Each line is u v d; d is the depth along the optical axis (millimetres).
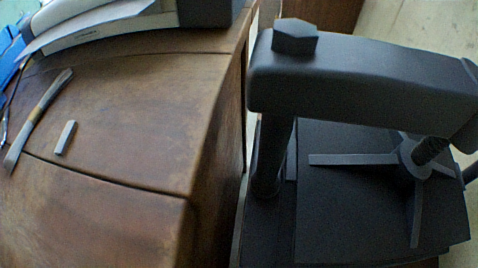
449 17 283
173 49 192
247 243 280
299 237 198
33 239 73
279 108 132
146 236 97
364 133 278
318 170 241
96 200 103
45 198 94
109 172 115
